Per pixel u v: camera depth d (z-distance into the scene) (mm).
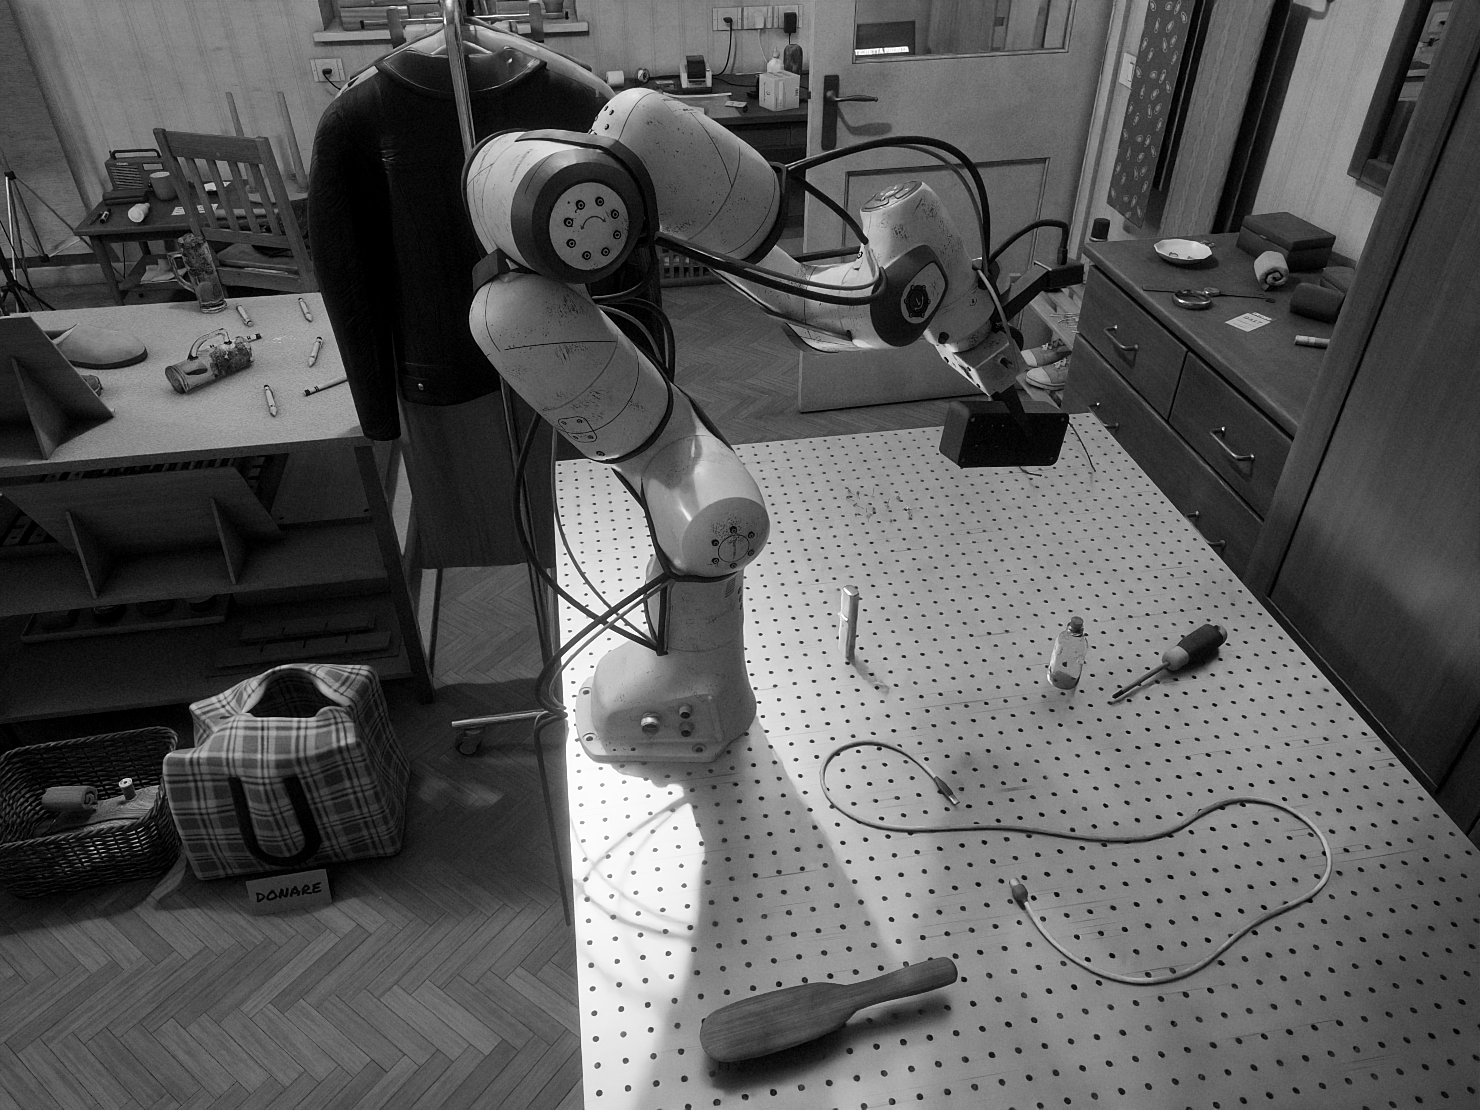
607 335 950
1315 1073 944
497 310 900
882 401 3689
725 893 1098
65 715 2386
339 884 2136
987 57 3060
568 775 1227
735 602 1173
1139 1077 942
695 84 4228
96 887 2134
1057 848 1140
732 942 1052
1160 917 1072
